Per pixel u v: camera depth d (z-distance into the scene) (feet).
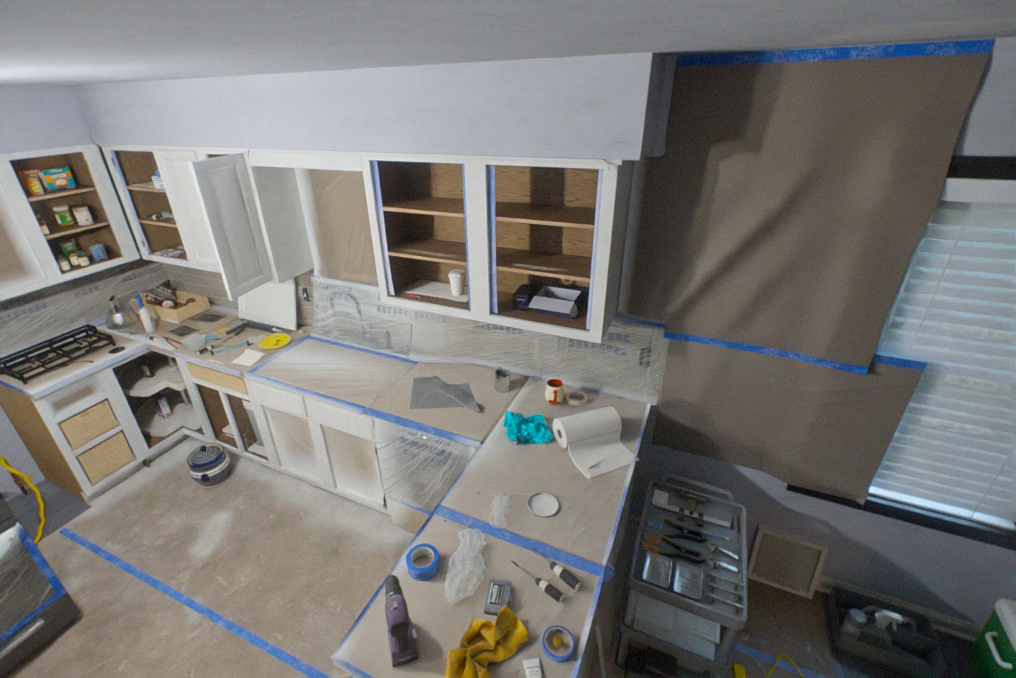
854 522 7.428
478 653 4.531
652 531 6.576
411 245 8.265
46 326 10.644
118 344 10.605
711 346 7.202
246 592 8.450
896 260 5.724
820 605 7.913
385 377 9.031
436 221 8.385
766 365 6.973
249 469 11.201
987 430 6.228
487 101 6.023
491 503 6.250
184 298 12.387
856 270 5.927
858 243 5.817
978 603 7.127
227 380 9.965
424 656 4.602
